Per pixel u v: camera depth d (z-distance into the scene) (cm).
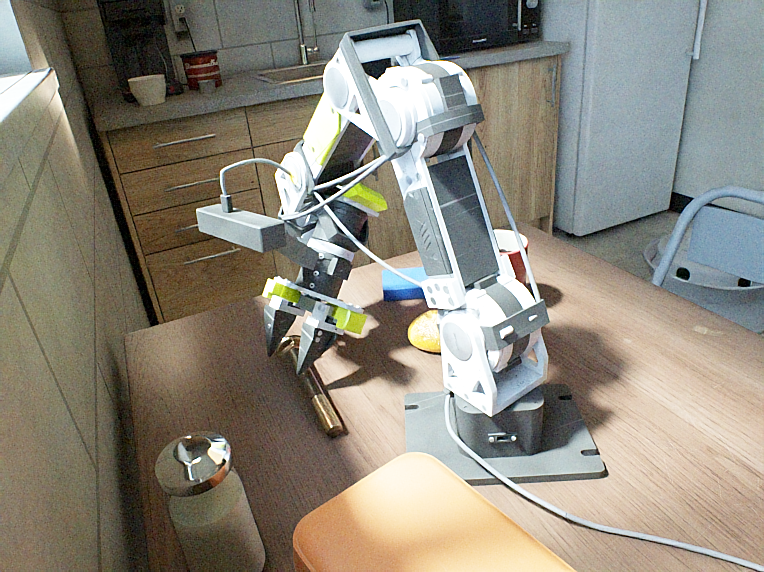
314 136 58.0
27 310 41.5
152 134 176.3
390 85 46.2
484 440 51.5
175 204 187.9
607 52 226.9
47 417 38.4
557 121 241.3
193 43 208.3
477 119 45.7
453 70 45.6
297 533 40.2
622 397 59.5
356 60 46.4
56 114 97.2
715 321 70.1
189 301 203.4
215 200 193.0
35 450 33.7
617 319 72.7
